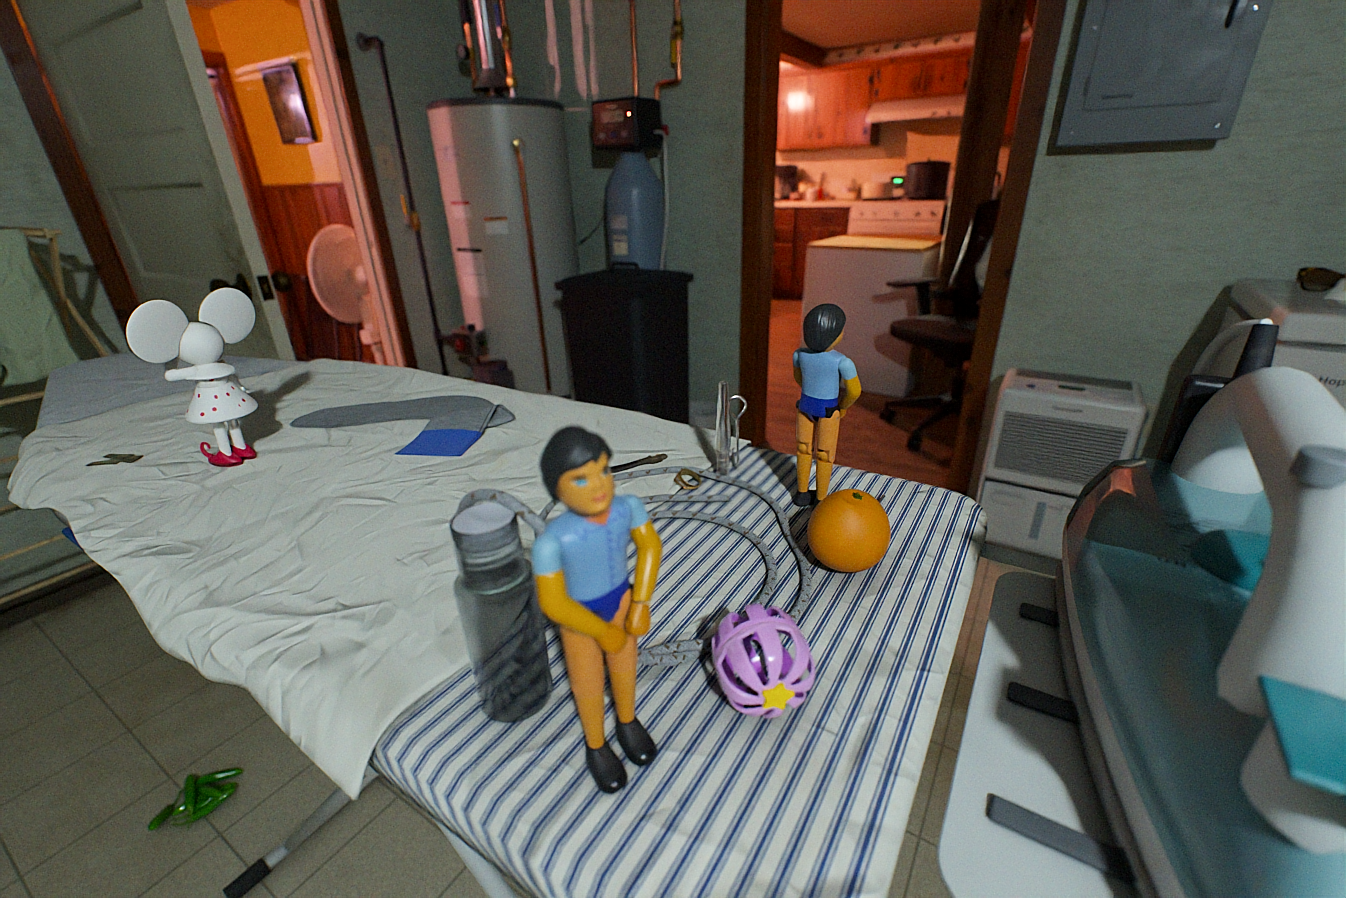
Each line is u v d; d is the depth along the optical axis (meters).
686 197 2.387
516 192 2.263
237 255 1.343
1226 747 0.189
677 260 2.516
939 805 1.143
